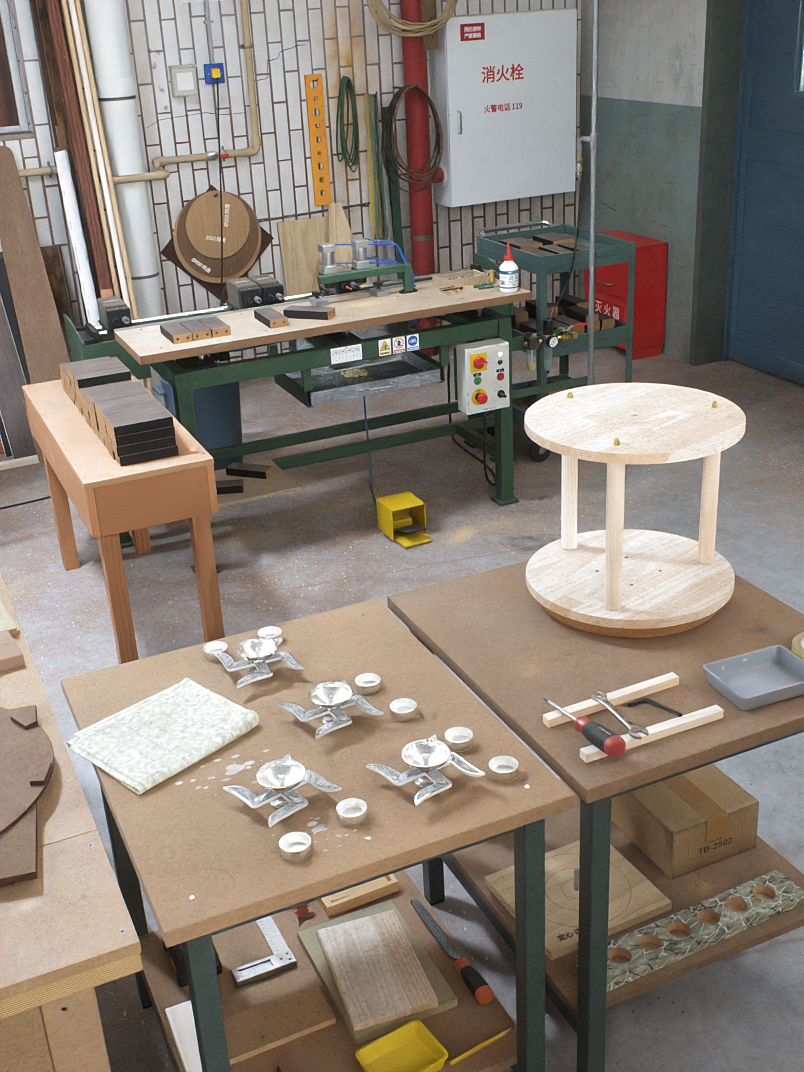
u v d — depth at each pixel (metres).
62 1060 1.610
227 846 1.678
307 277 6.037
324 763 1.845
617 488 2.033
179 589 4.034
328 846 1.666
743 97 5.523
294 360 3.992
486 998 2.089
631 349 4.819
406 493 4.369
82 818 1.752
